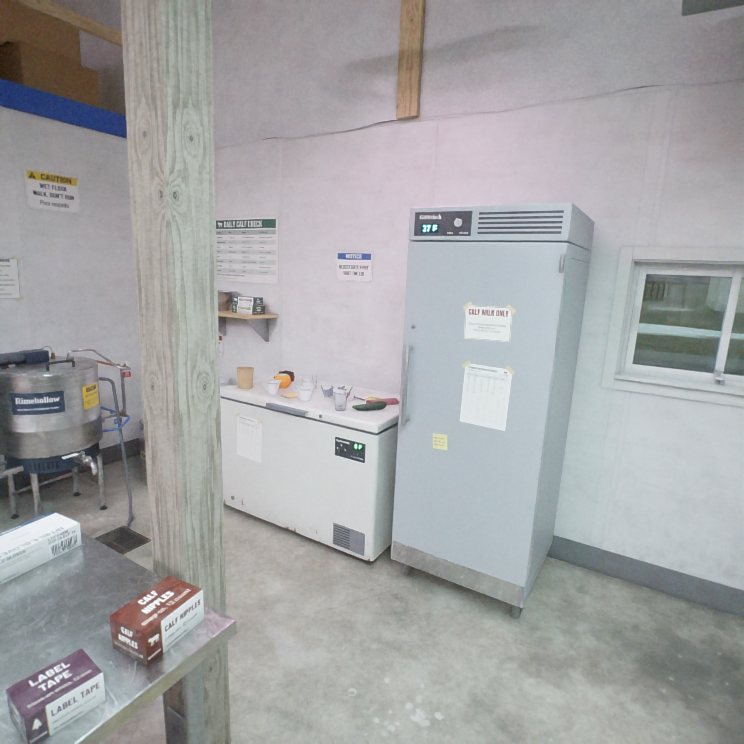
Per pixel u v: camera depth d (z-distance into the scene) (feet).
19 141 10.227
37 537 3.945
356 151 10.360
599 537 8.977
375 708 6.057
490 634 7.401
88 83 12.425
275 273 12.073
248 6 11.120
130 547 9.286
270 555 9.230
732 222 7.208
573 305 7.298
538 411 6.747
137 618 3.050
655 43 7.289
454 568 7.860
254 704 6.041
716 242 7.351
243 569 8.765
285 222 11.676
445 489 7.721
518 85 8.437
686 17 7.011
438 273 7.201
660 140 7.517
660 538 8.426
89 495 11.272
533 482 6.945
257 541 9.684
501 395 6.988
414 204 9.858
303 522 9.628
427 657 6.908
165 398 3.883
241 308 11.986
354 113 10.172
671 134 7.428
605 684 6.536
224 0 11.513
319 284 11.437
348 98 10.149
